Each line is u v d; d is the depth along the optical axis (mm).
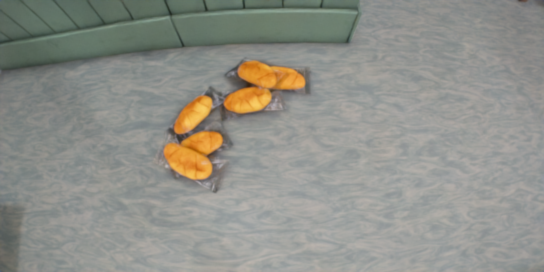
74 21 617
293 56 765
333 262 582
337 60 761
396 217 614
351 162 662
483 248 578
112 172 649
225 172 653
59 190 628
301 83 710
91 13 600
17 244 572
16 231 584
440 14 840
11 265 552
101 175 646
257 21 683
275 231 607
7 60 717
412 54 774
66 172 646
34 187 628
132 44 734
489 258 568
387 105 714
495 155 664
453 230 598
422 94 727
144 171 652
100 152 668
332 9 652
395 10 837
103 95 727
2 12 539
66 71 761
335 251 590
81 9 580
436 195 630
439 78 747
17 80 754
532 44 811
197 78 741
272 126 693
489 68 766
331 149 673
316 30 724
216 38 745
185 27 687
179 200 629
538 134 686
